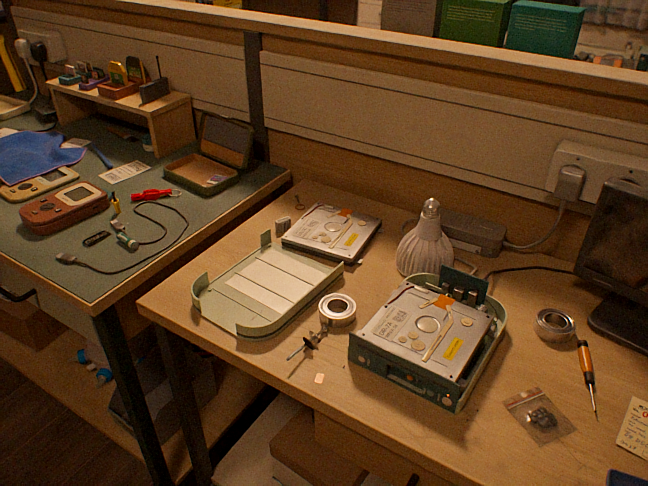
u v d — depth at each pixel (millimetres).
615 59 2740
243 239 930
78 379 1395
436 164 934
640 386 661
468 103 845
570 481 557
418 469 630
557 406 637
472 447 592
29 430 1456
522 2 836
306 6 3902
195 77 1156
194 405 955
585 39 3009
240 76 1083
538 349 714
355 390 659
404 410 634
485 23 861
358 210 1009
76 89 1216
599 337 732
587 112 764
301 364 694
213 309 777
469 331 671
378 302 794
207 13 1048
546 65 756
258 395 1368
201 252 989
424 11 908
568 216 860
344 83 954
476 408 636
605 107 747
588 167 750
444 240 821
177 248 900
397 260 853
